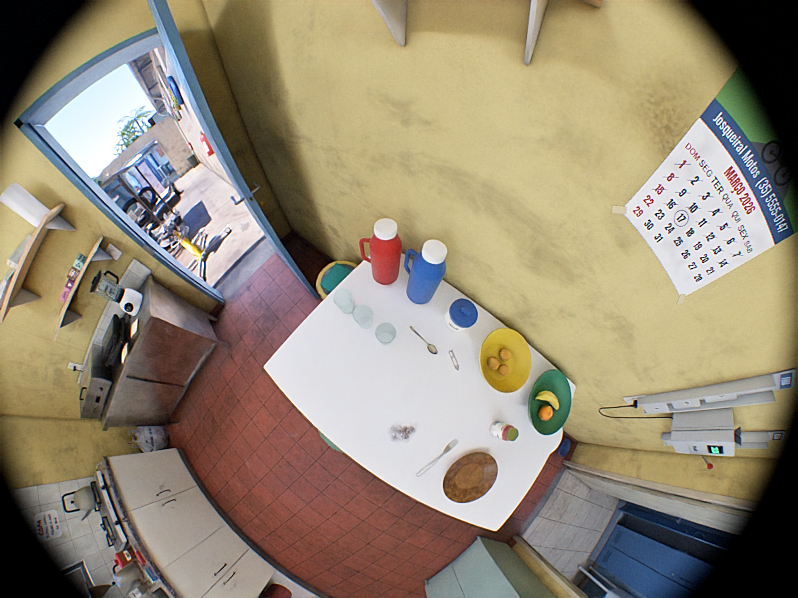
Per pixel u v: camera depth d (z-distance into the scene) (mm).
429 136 340
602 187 157
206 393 1088
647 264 139
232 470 820
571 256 306
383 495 873
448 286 738
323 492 859
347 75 268
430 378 590
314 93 356
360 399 559
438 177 424
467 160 336
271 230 770
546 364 591
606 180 142
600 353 363
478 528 666
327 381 580
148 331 538
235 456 889
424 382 584
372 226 812
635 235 142
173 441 774
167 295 780
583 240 258
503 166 290
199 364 1019
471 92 197
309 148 614
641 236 131
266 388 1180
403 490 420
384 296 716
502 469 428
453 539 638
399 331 659
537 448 444
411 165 444
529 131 194
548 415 460
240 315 1426
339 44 180
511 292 544
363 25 123
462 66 156
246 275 1609
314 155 637
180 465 590
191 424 922
